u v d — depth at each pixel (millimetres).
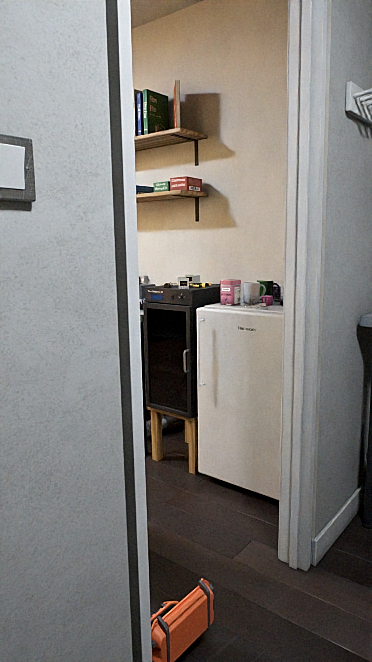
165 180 2958
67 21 704
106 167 790
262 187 2557
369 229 1837
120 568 911
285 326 1582
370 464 1870
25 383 709
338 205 1575
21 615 741
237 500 2142
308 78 1402
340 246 1621
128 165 828
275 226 2544
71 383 777
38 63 674
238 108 2576
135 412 902
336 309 1647
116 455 873
